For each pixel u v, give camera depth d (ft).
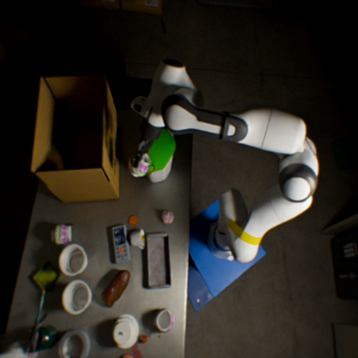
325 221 7.195
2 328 6.177
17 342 3.210
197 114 2.429
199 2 9.324
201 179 7.450
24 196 7.143
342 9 9.543
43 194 4.110
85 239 3.924
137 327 3.589
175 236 3.979
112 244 3.915
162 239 3.947
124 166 4.293
